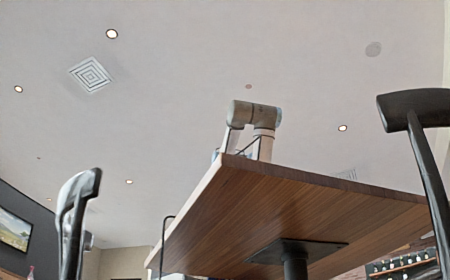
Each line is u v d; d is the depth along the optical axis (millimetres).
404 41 3034
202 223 828
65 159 4827
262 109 1099
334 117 4022
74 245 594
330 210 774
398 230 929
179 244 966
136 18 2908
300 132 4264
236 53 3262
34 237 3709
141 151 4619
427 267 6521
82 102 3807
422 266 6600
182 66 3396
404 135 4309
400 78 3453
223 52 3253
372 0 2692
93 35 3035
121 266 7849
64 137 4371
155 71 3445
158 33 3056
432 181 393
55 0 2669
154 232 7153
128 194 5687
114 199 5871
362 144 4477
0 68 3286
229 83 3591
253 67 3407
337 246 989
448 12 2581
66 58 3249
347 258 1140
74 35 3017
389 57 3221
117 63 3341
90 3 2739
